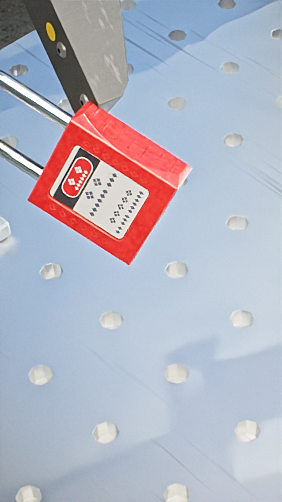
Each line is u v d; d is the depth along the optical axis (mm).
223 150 708
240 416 576
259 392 586
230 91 746
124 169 396
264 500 544
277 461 558
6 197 682
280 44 779
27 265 645
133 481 551
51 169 404
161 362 599
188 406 580
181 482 551
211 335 611
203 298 628
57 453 562
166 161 402
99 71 406
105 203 405
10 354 603
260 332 612
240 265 644
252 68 762
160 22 797
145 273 641
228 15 802
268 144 712
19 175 694
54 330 614
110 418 576
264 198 680
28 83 753
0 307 625
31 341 609
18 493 548
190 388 588
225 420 575
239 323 631
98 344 607
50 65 765
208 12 804
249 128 722
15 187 687
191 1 813
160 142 714
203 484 550
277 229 663
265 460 559
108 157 396
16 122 727
